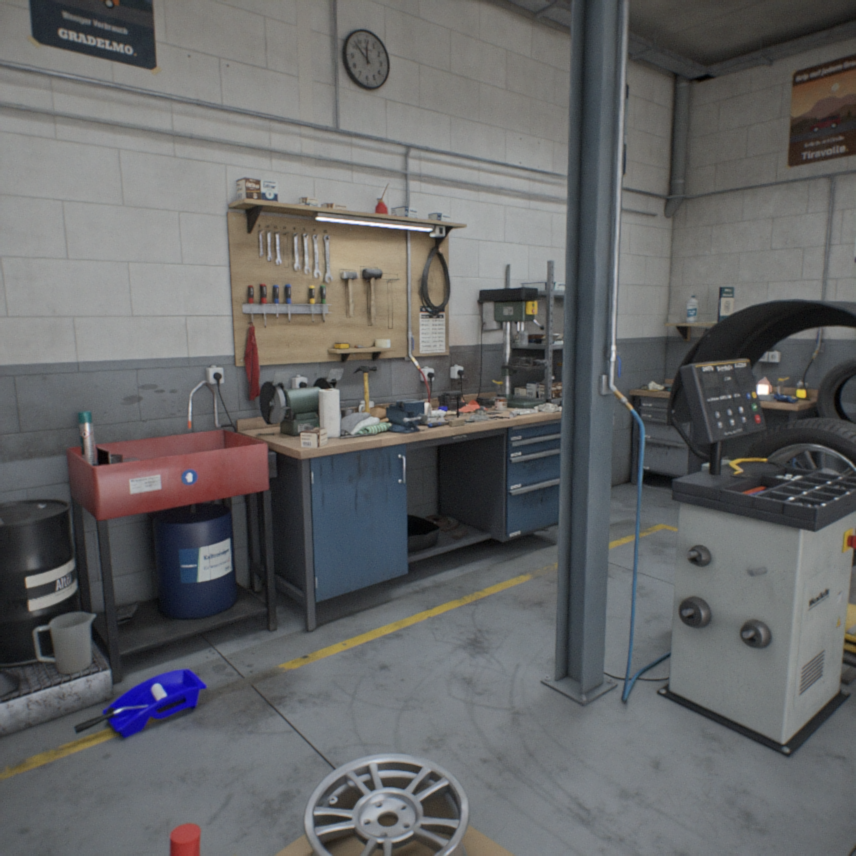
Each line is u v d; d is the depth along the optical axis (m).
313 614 3.113
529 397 4.610
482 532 4.026
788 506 2.116
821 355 5.024
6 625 2.524
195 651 2.946
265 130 3.371
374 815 1.755
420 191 4.042
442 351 4.287
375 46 3.687
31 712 2.398
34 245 2.789
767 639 2.208
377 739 2.320
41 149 2.763
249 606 3.132
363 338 3.884
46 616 2.588
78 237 2.890
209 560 2.987
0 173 2.683
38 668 2.572
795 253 5.089
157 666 2.821
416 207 4.038
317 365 3.729
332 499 3.099
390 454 3.287
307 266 3.572
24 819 1.960
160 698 2.412
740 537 2.284
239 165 3.307
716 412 2.326
